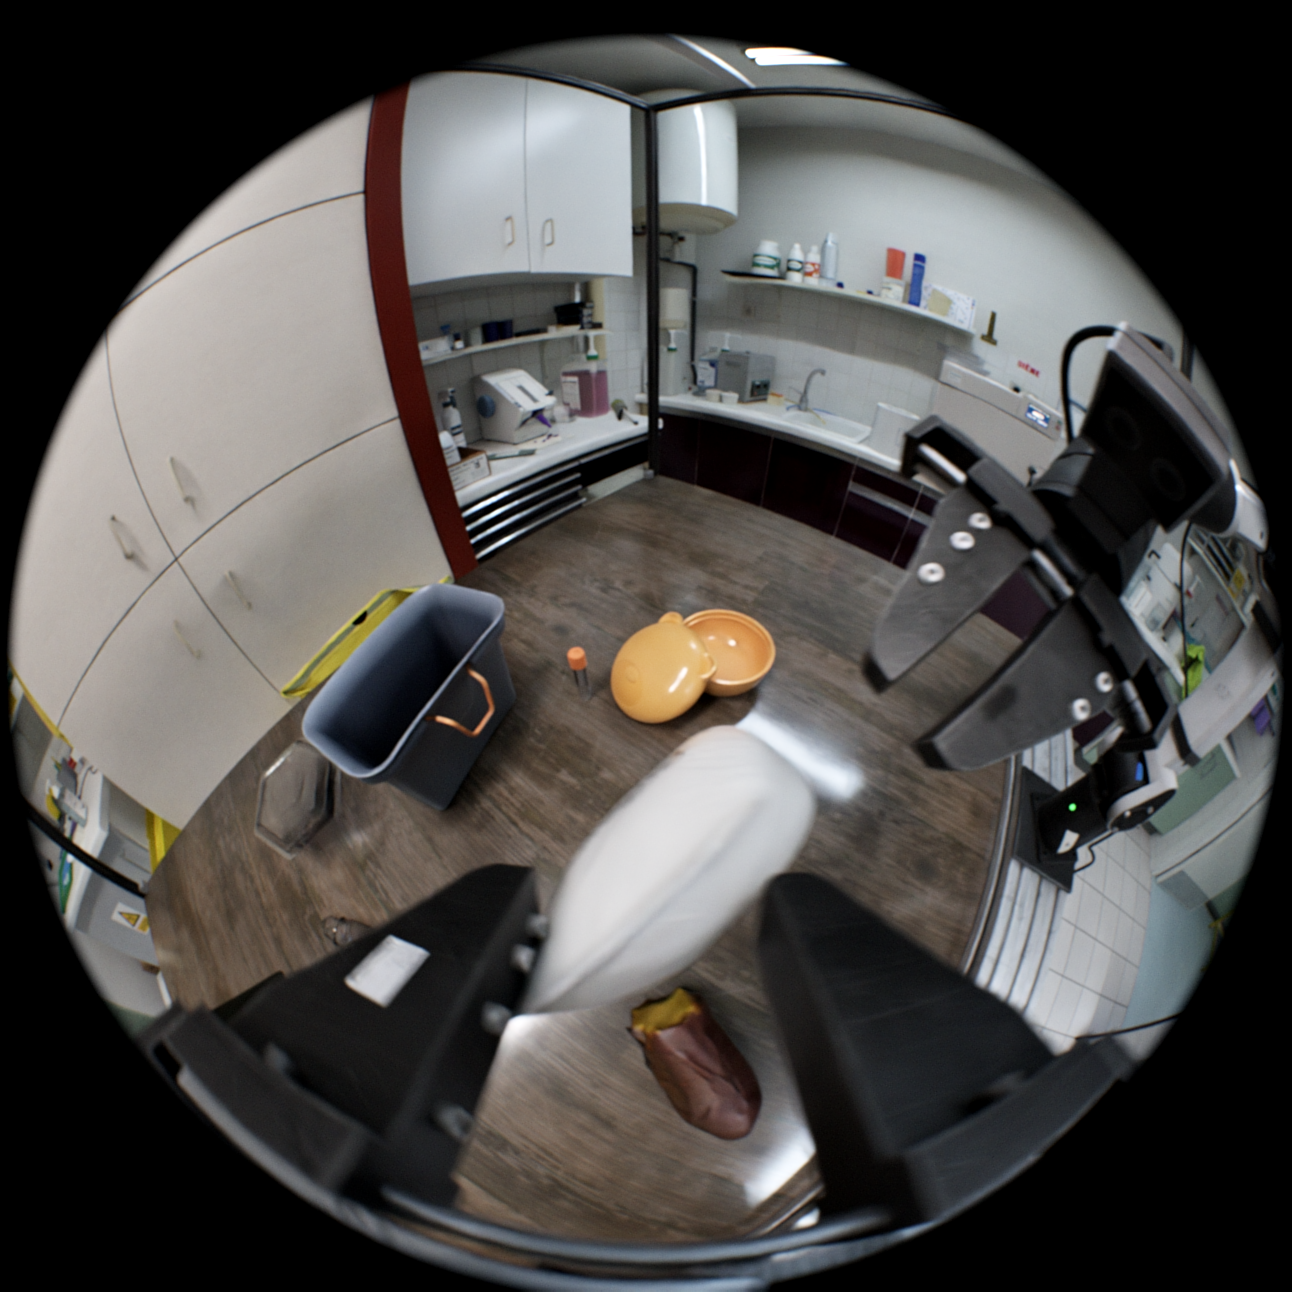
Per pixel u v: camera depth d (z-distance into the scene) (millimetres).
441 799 331
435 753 310
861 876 297
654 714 384
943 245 558
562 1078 186
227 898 223
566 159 402
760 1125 147
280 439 431
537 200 503
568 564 616
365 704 312
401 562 836
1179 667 464
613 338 1399
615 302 1259
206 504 353
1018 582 1054
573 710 429
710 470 1804
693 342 1731
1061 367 60
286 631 642
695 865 53
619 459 1311
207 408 251
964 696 429
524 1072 186
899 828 324
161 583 315
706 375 1739
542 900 295
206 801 300
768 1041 206
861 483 1339
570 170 449
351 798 345
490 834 334
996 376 877
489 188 388
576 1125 152
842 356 1345
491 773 377
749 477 1688
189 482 295
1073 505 61
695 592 563
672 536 670
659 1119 159
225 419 300
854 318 1153
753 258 1095
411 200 294
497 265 622
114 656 229
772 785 72
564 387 1293
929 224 505
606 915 65
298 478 512
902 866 297
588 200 585
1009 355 754
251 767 352
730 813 61
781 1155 117
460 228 457
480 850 322
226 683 533
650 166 269
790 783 86
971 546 88
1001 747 73
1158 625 573
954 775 355
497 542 1070
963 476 96
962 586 87
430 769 307
